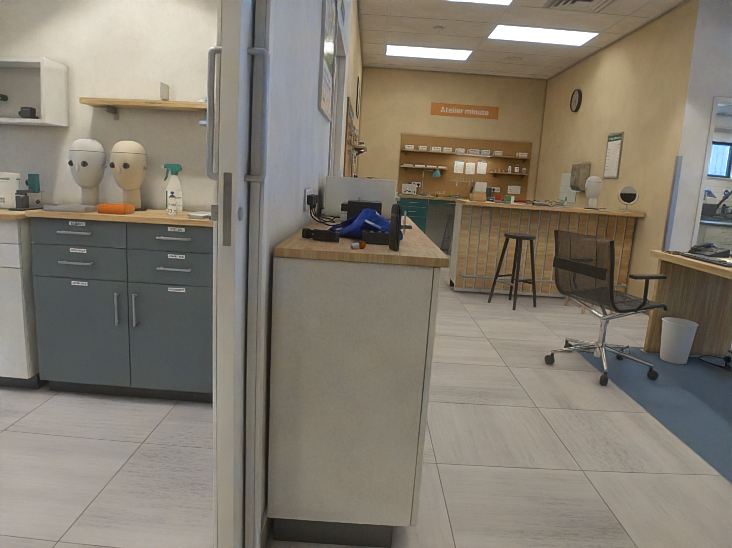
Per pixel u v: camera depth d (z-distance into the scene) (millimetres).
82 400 2362
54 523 1525
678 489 1918
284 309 1400
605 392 2861
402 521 1516
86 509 1605
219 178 1108
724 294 3546
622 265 5238
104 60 2499
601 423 2465
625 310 2935
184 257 2241
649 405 2708
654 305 3011
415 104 8255
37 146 2581
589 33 5607
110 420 2196
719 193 8430
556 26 5480
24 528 1490
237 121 1085
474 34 6019
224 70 1066
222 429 1217
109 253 2242
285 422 1462
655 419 2537
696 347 3620
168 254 2239
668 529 1676
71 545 1441
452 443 2199
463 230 5195
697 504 1823
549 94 8025
